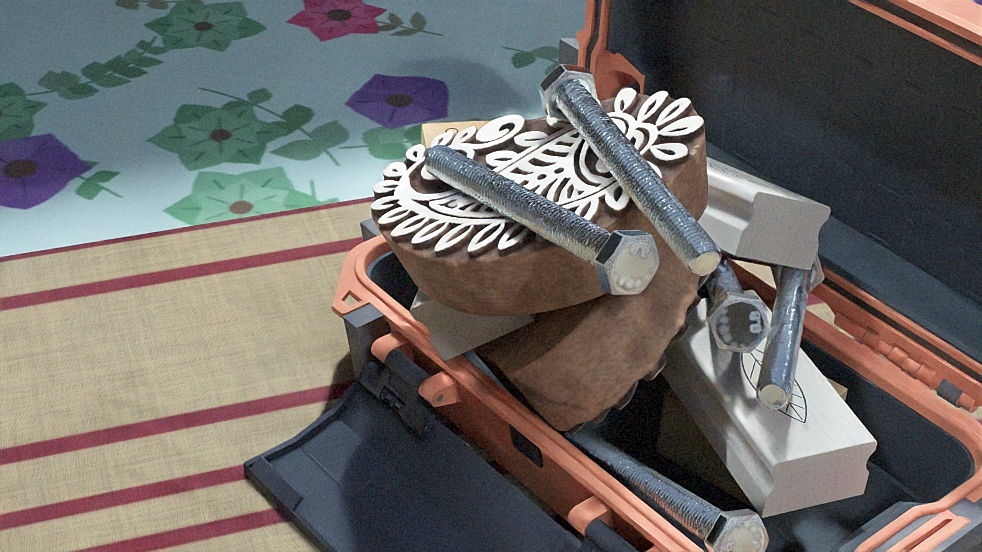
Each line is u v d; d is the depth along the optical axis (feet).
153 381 2.156
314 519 1.952
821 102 2.071
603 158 1.765
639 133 1.834
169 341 2.224
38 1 3.006
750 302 1.767
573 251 1.655
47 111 2.698
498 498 1.919
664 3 2.220
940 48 1.890
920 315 1.978
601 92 2.286
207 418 2.101
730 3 2.133
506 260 1.738
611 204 1.734
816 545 1.928
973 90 1.875
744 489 1.804
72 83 2.773
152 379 2.159
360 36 2.942
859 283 2.026
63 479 2.003
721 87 2.206
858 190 2.077
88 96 2.741
